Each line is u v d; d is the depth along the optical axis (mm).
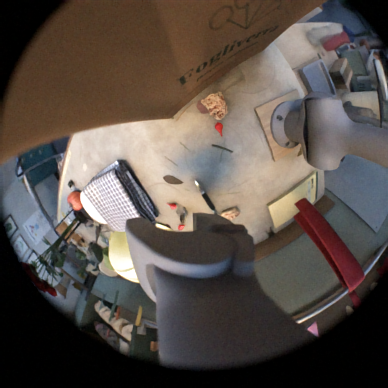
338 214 228
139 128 229
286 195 291
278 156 251
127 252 218
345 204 224
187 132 237
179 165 260
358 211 156
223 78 203
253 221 332
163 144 243
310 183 285
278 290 180
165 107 136
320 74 248
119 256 204
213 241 68
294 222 350
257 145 251
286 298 137
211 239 71
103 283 495
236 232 80
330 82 239
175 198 289
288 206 308
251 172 272
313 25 159
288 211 316
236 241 66
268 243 356
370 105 122
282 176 282
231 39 70
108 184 204
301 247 258
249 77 202
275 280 219
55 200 937
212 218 113
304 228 178
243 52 127
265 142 249
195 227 138
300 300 101
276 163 268
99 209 215
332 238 102
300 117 153
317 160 134
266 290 203
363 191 172
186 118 228
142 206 250
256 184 285
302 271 185
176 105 172
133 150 244
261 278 255
